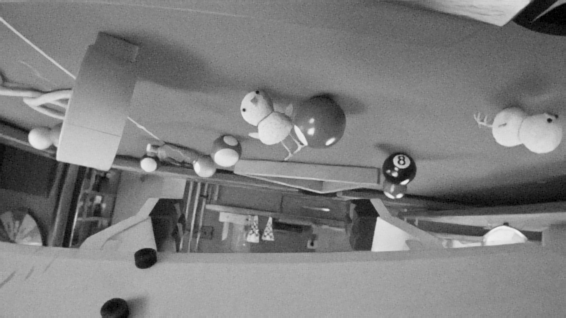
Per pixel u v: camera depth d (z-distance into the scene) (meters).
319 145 0.274
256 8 0.120
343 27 0.125
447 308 0.067
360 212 0.124
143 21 0.198
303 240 2.752
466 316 0.065
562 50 0.162
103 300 0.066
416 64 0.210
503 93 0.229
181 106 0.368
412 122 0.322
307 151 0.521
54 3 0.182
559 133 0.206
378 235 0.122
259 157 0.633
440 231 2.266
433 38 0.122
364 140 0.412
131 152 0.800
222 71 0.261
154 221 0.116
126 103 0.207
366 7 0.111
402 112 0.299
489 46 0.175
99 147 0.206
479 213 0.587
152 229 0.117
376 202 0.132
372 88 0.256
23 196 2.665
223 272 0.077
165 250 0.122
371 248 0.127
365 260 0.083
